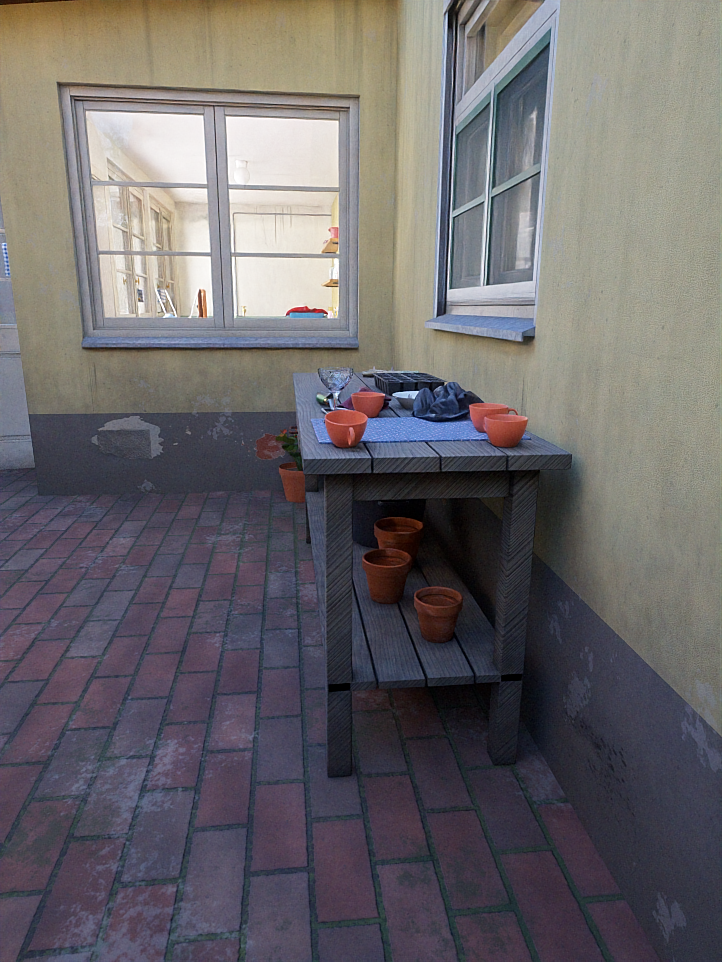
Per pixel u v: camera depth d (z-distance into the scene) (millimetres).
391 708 1868
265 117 3605
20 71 3351
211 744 1709
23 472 4470
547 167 1578
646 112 1134
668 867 1118
